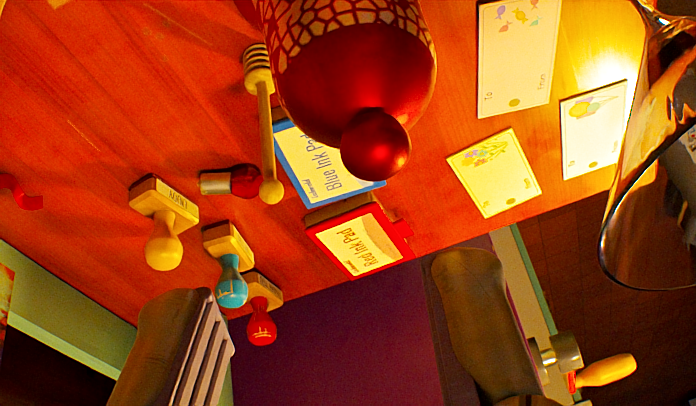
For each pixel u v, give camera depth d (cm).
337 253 51.1
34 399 50.3
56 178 41.1
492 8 35.9
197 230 48.5
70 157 39.8
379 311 62.8
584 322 317.7
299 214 49.0
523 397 7.2
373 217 48.0
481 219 54.1
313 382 60.9
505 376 7.6
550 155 48.5
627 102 44.9
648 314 328.9
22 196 41.3
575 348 67.4
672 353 400.5
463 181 48.9
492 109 42.9
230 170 43.6
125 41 33.5
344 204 48.1
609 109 44.9
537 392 7.4
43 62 33.4
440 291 9.3
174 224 44.2
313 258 54.4
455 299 9.0
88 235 46.6
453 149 45.9
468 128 44.3
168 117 38.7
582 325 320.6
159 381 8.6
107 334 54.0
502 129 45.0
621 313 318.7
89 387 58.8
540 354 67.9
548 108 44.0
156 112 38.1
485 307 8.8
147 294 54.8
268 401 61.5
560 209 224.0
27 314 44.8
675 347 390.8
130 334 57.5
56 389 54.4
